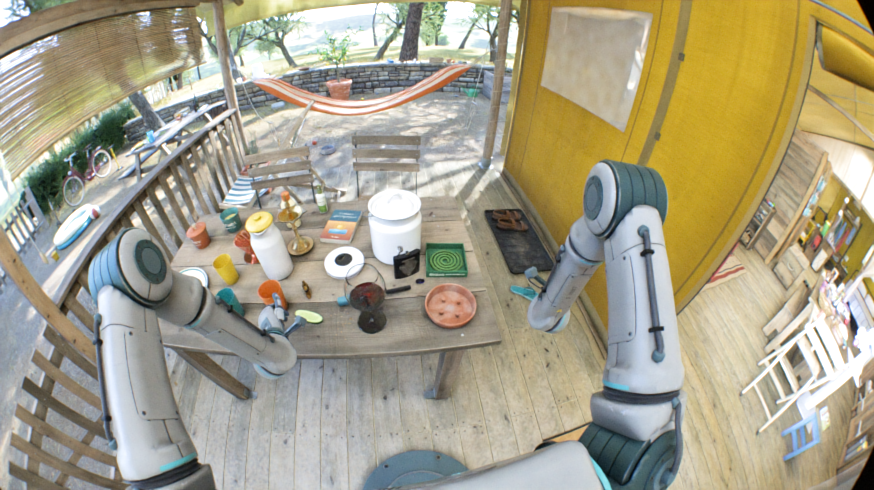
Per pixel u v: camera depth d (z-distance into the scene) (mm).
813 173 1036
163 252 232
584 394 1276
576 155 1722
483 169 3136
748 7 262
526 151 2474
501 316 1694
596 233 285
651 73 928
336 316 815
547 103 1973
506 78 5325
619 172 244
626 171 244
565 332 1594
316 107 2326
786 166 1531
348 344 747
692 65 672
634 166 252
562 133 1850
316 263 974
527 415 1218
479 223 2384
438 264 980
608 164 261
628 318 210
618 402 183
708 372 1208
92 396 525
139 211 1120
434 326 806
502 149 2952
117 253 160
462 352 905
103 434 491
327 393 1285
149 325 179
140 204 1128
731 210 647
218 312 320
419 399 1298
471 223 2380
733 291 1746
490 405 1272
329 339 754
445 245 1036
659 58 844
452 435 1155
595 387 1299
